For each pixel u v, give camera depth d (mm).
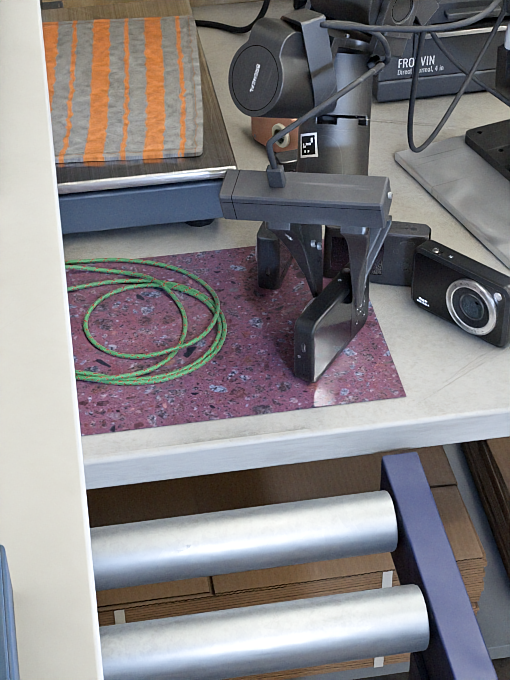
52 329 437
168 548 1040
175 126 1331
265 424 1118
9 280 458
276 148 1442
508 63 1286
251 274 1277
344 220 1021
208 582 1657
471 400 1136
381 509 1061
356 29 1011
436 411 1126
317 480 1782
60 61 1442
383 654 994
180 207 1308
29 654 337
